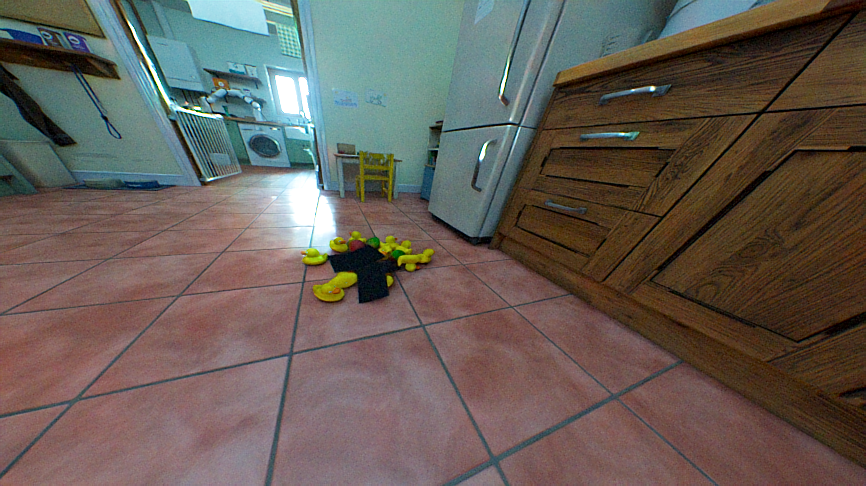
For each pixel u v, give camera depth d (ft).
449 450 1.108
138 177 5.730
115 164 5.471
